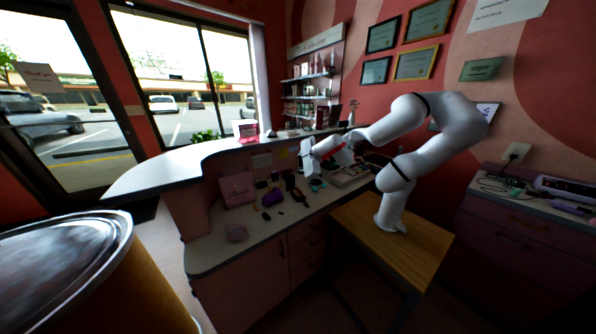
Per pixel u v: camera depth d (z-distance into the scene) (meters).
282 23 2.404
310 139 0.710
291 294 1.075
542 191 0.781
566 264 0.653
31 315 0.315
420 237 0.670
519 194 0.777
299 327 0.920
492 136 0.985
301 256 0.917
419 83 1.226
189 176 0.551
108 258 0.438
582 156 0.765
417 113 0.412
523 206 0.702
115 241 0.483
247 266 0.668
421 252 0.605
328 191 0.973
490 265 0.850
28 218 1.604
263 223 0.723
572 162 0.790
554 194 0.756
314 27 1.968
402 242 0.647
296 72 2.184
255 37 2.168
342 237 1.362
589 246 0.601
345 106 1.869
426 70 1.166
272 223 0.723
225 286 0.631
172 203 0.545
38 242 0.471
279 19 2.359
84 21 1.411
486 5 0.885
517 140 0.911
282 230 0.692
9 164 1.447
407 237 0.670
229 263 0.573
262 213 0.767
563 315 0.923
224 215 0.773
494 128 0.971
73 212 1.845
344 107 1.885
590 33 0.685
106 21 1.502
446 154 0.458
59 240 0.477
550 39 0.760
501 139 0.959
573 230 0.621
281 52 2.546
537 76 0.811
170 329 0.617
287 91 2.653
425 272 0.535
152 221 1.714
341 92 1.868
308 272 1.049
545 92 0.804
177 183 0.523
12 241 0.474
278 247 0.752
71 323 0.343
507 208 0.750
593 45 0.686
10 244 0.464
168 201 0.535
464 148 0.420
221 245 0.615
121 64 1.619
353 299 1.048
